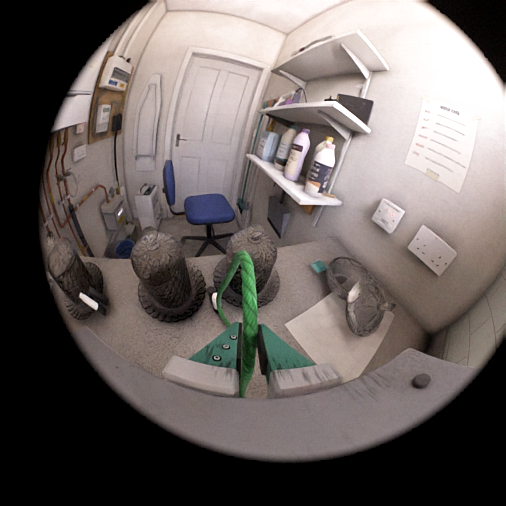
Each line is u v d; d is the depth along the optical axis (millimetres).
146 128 871
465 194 204
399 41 206
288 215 904
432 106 237
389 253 421
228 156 1657
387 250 429
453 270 221
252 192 1537
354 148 535
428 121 267
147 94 677
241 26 676
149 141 962
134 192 1123
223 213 1136
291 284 356
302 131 559
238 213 1972
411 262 350
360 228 528
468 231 194
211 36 637
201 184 1660
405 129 345
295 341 222
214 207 1151
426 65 180
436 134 256
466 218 202
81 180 271
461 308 158
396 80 312
